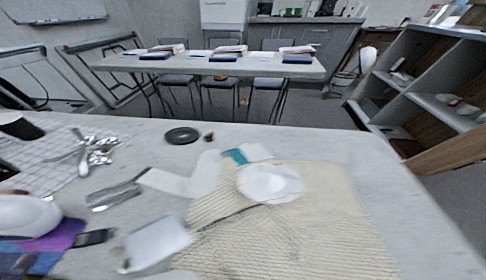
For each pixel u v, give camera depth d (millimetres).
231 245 253
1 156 401
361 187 333
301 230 270
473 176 1253
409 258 240
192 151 417
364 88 1831
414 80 1282
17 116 428
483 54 981
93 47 1719
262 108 2083
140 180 346
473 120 949
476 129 810
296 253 245
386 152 410
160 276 158
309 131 479
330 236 262
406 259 239
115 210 298
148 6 2090
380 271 228
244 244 254
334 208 298
